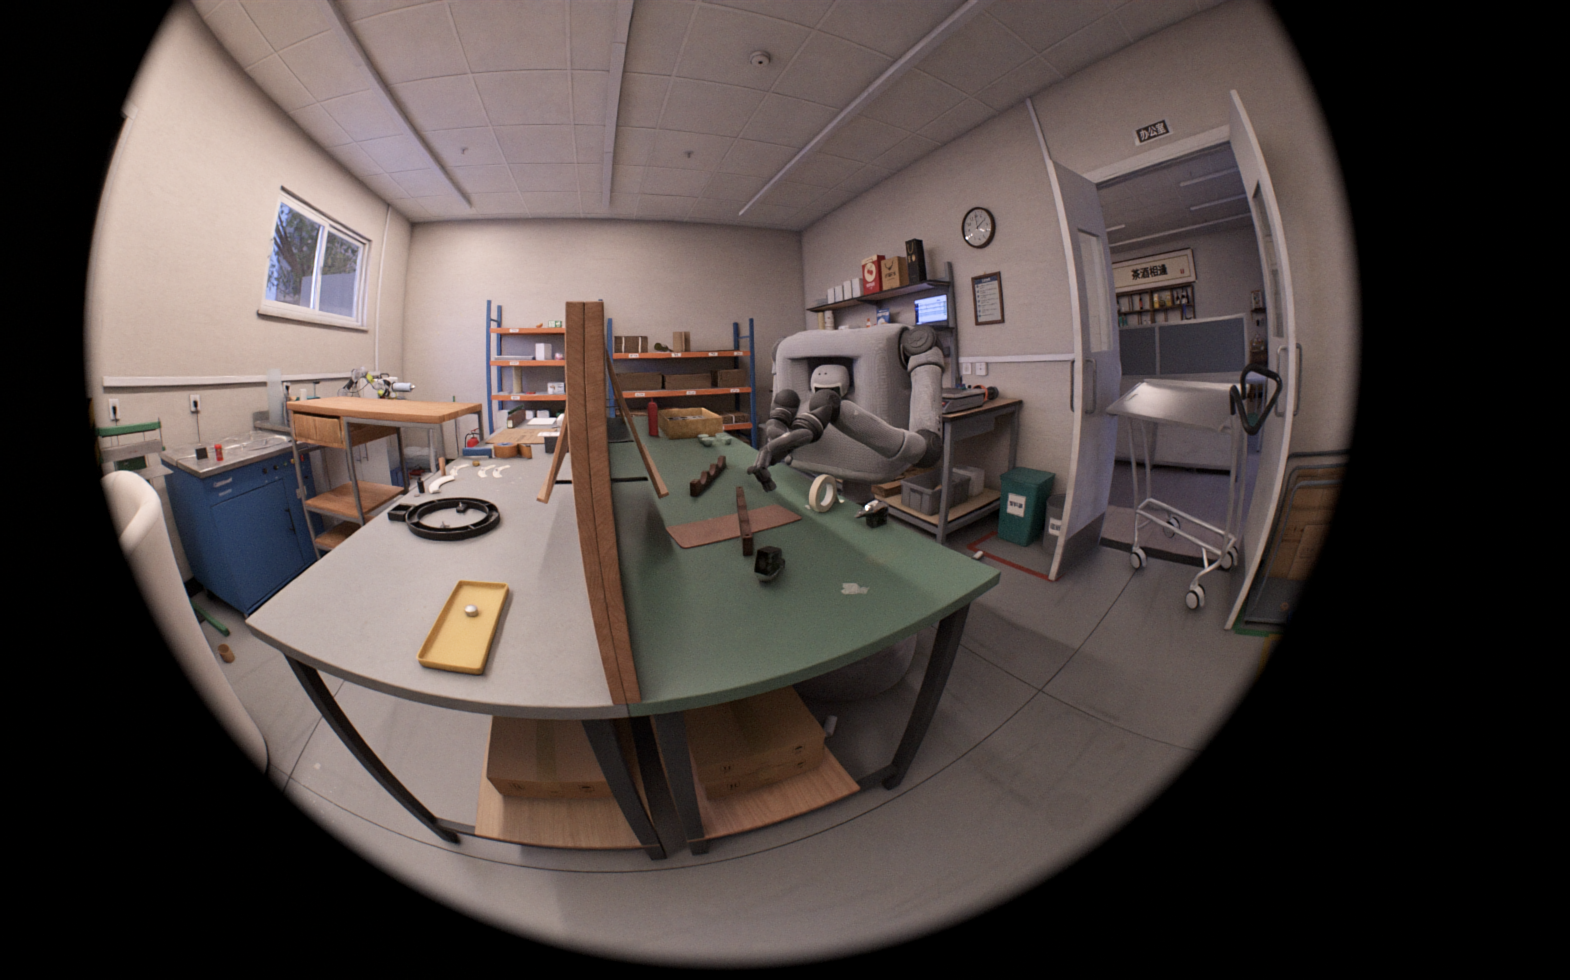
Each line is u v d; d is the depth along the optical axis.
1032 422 1.957
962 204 2.511
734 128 2.573
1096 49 1.098
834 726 0.765
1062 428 1.732
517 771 0.390
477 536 0.716
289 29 0.628
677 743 0.347
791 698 0.681
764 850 0.314
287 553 0.827
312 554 1.024
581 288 4.176
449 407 1.553
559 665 0.366
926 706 0.488
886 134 2.556
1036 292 1.955
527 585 0.559
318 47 0.876
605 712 0.303
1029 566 1.414
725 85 2.065
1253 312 1.944
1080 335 1.281
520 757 0.439
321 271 1.990
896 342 1.022
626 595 0.570
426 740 0.468
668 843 0.337
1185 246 3.353
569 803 0.371
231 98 0.582
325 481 1.319
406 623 0.352
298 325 1.692
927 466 0.798
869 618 0.471
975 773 0.404
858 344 1.024
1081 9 0.894
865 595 0.537
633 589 0.591
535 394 3.612
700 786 0.488
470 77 1.637
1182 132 0.803
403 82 1.470
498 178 2.979
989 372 2.333
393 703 0.552
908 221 3.110
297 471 1.064
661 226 4.492
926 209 2.887
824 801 0.408
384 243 2.957
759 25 1.558
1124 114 1.137
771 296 4.837
